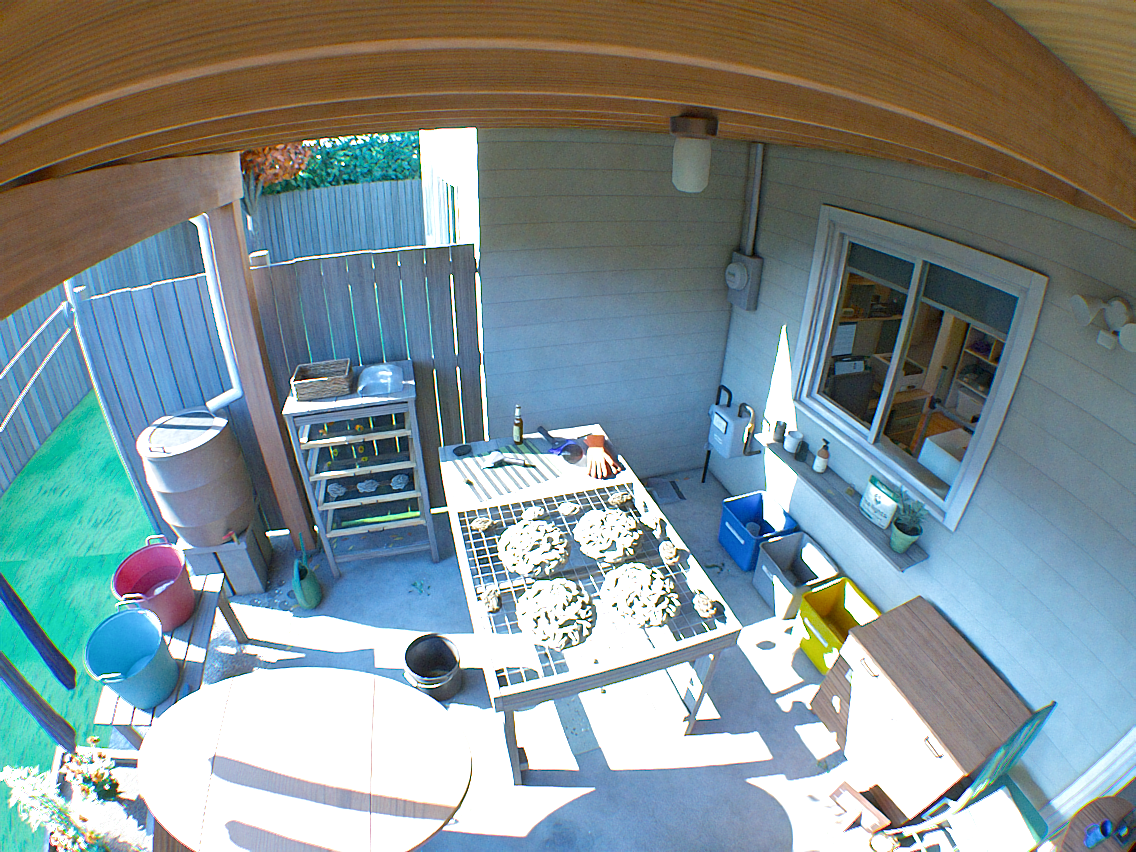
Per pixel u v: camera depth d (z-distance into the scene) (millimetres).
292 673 1588
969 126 459
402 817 1195
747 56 367
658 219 3013
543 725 2213
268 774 1243
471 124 2071
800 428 2952
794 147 2578
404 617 2755
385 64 611
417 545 3043
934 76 416
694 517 3564
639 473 3930
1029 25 390
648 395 3604
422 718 1494
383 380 2593
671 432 3831
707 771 1987
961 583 1903
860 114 842
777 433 2937
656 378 3562
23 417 3771
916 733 1537
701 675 1928
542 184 2726
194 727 1326
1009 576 1655
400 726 1461
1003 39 410
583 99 1072
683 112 1145
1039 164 522
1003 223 1522
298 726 1411
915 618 1944
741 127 1603
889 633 1892
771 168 2806
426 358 3034
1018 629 1588
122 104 503
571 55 675
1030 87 454
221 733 1332
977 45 408
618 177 2825
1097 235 1143
